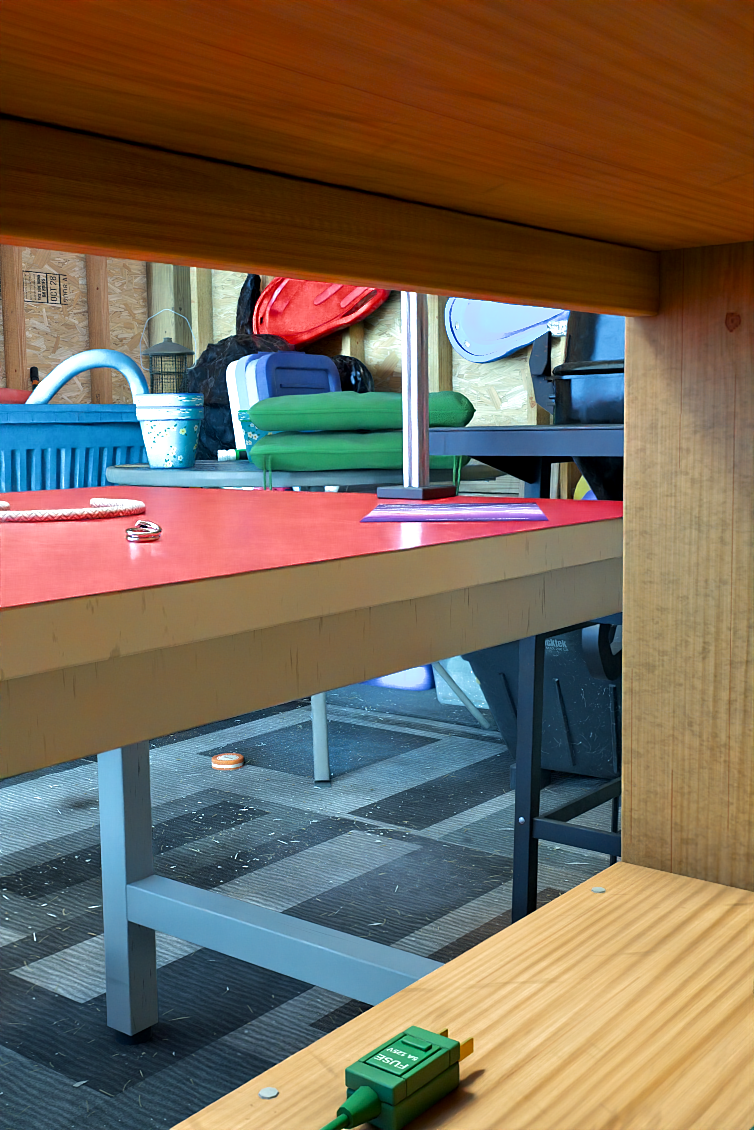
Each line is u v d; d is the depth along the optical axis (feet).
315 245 1.587
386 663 2.639
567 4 0.931
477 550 2.823
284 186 1.537
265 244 1.517
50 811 8.819
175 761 10.068
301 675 2.430
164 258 1.423
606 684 8.378
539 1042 1.781
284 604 2.331
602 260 2.158
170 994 5.971
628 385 2.393
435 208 1.780
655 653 2.413
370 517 3.431
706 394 2.300
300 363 13.837
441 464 8.794
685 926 2.177
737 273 2.243
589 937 2.135
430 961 4.570
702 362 2.298
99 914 6.957
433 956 6.338
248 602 2.256
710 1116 1.591
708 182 1.650
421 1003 1.904
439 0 0.917
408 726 11.059
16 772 1.928
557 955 2.066
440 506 3.822
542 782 9.149
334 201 1.610
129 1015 5.448
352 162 1.481
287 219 1.544
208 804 8.916
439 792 9.115
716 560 2.319
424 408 4.261
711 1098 1.632
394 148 1.409
